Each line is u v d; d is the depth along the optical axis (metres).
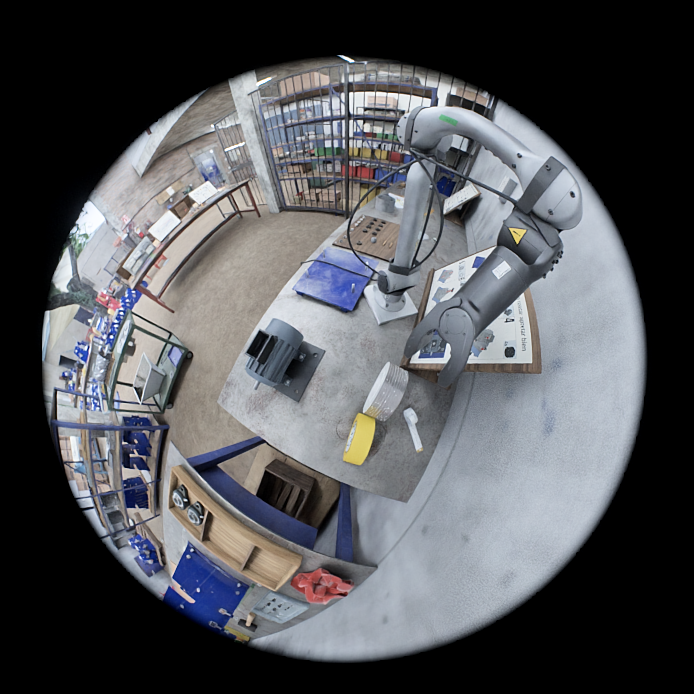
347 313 0.493
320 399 0.425
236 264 1.629
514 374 0.215
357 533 0.428
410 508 0.307
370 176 1.153
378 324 0.479
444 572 0.084
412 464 0.370
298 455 0.383
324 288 0.491
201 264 1.723
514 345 0.189
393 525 0.309
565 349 0.101
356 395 0.427
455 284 0.391
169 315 1.477
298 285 0.498
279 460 0.877
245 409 0.416
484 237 0.440
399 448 0.385
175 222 0.940
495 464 0.171
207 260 1.735
